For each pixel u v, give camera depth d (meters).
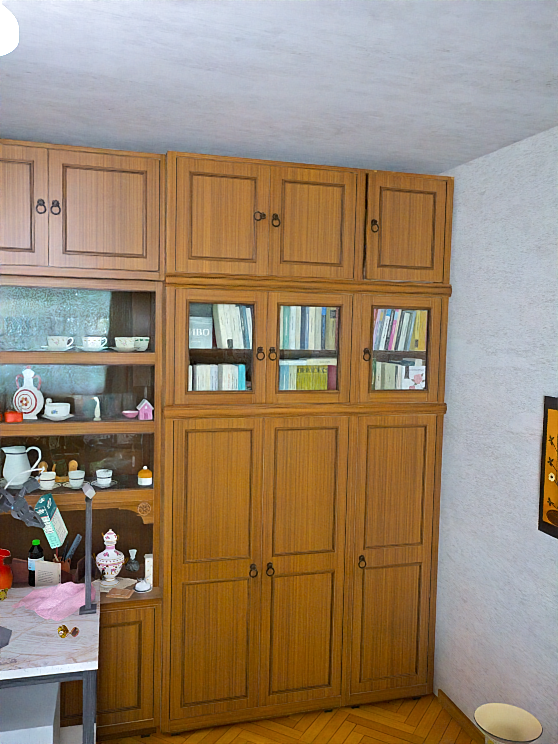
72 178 2.752
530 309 2.674
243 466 2.977
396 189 3.042
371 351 3.096
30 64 2.042
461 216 3.162
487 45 1.825
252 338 2.948
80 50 1.924
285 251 2.952
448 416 3.269
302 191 2.952
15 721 2.230
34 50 1.935
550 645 2.566
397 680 3.278
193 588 2.958
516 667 2.765
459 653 3.179
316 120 2.521
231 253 2.887
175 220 2.809
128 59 1.978
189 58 1.958
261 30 1.759
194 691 2.997
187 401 2.886
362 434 3.124
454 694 3.224
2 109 2.494
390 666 3.261
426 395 3.200
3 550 2.958
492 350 2.920
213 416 2.906
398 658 3.270
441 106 2.333
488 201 2.953
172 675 2.964
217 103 2.353
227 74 2.076
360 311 3.071
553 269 2.546
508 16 1.655
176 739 2.991
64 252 2.760
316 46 1.852
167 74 2.089
